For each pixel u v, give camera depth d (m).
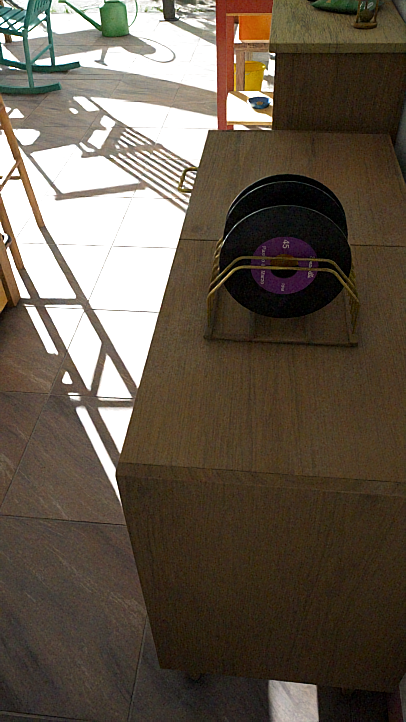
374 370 0.744
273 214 0.711
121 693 1.200
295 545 0.697
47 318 2.136
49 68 4.334
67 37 5.060
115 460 1.645
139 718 1.166
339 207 0.765
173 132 3.409
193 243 0.984
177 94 3.894
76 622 1.311
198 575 0.778
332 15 1.388
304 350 0.776
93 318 2.128
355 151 1.239
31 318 2.139
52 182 2.967
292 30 1.297
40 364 1.952
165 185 2.906
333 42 1.219
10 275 2.137
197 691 1.199
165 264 2.378
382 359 0.758
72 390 1.857
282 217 0.712
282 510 0.647
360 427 0.674
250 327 0.793
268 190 0.760
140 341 2.025
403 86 1.273
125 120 3.572
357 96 1.298
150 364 0.764
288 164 1.201
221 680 1.213
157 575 0.791
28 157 3.205
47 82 4.161
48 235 2.576
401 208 1.052
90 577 1.389
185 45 4.767
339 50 1.227
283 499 0.632
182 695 1.194
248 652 0.948
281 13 1.417
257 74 3.617
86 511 1.524
